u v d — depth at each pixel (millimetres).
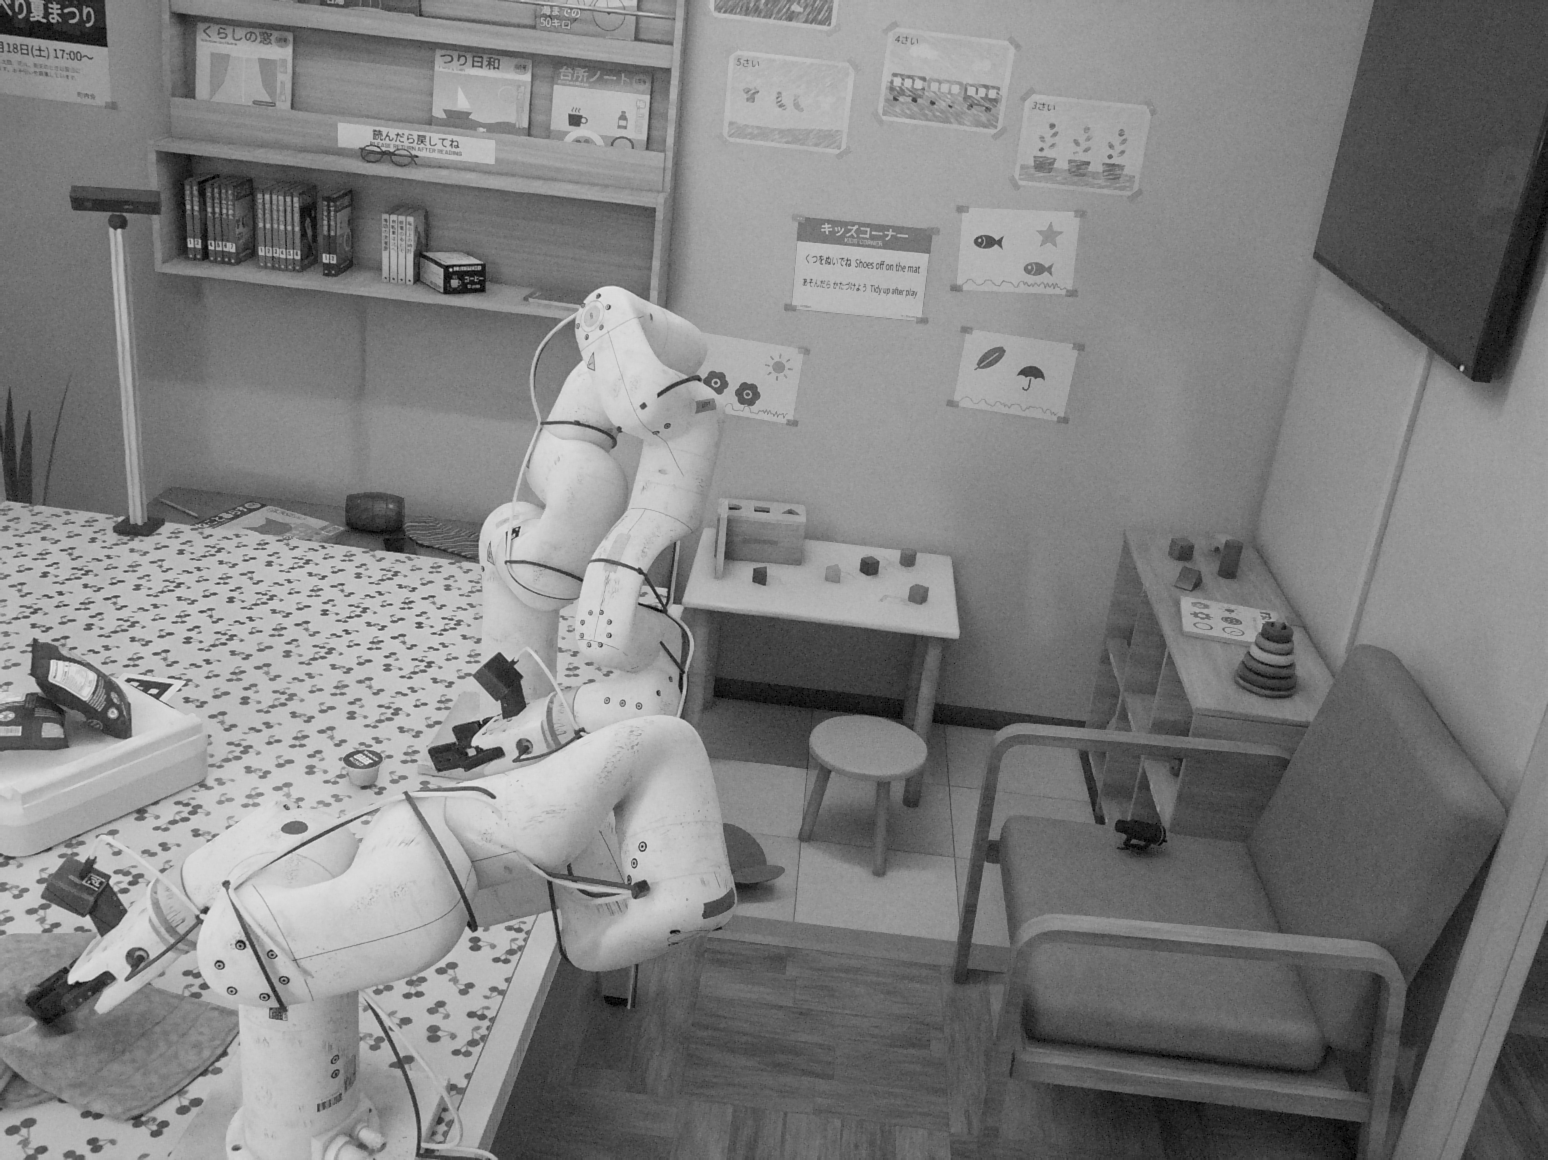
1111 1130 2619
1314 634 3135
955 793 3574
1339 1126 2686
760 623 3815
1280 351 3470
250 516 3585
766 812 3415
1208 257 3398
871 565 3512
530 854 1168
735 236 3443
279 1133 1267
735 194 3407
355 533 3571
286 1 3262
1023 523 3670
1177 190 3346
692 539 3738
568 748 1198
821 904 3117
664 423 1680
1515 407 2344
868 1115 2593
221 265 3396
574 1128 2497
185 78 3361
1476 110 2468
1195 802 2858
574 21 3245
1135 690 3432
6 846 1669
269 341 3605
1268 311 3437
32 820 1665
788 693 3884
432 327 3568
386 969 1120
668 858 1187
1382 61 2945
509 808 1167
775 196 3403
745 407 3597
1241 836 2881
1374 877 2277
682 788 1210
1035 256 3419
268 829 1206
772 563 3531
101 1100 1349
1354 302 3130
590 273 3486
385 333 3581
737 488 3679
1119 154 3322
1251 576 3404
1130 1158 2563
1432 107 2659
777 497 3682
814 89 3307
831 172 3375
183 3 3243
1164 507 3633
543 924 1670
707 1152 2479
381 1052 1459
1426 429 2679
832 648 3830
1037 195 3368
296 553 2491
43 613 2210
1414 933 2204
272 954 1107
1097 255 3411
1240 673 2878
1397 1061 2491
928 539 3701
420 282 3438
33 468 3770
